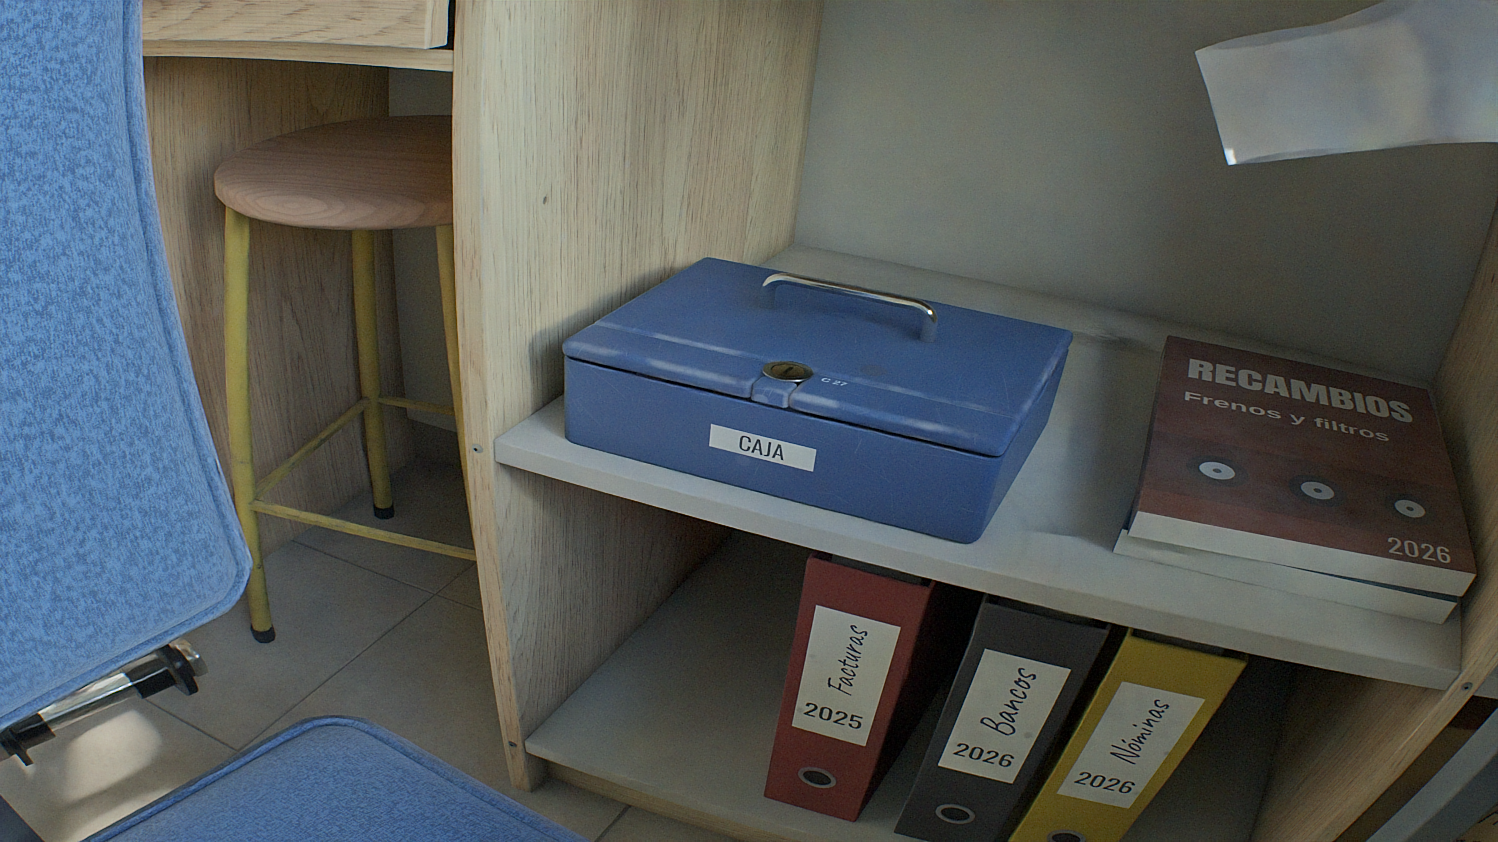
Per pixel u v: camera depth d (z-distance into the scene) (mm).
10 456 303
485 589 786
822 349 674
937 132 958
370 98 1129
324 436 1112
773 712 950
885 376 646
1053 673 667
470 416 696
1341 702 768
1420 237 833
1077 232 958
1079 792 718
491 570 771
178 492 377
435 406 1186
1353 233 858
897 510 635
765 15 836
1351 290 884
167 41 636
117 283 326
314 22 560
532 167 636
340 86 1078
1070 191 941
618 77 682
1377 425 718
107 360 330
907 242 1025
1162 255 939
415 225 780
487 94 571
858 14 924
